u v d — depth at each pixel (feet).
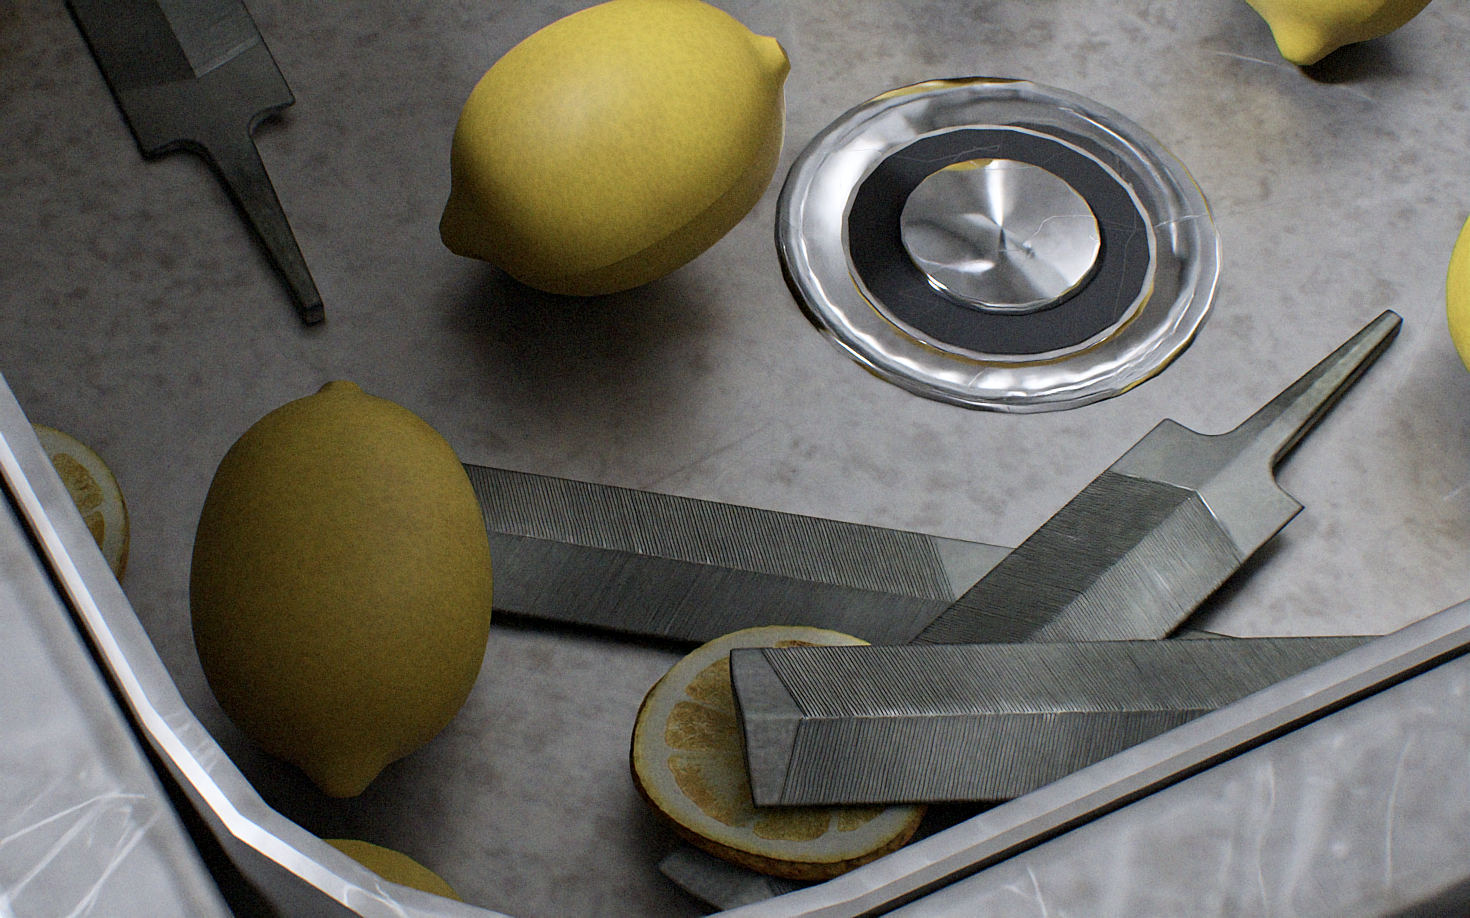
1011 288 2.578
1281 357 2.566
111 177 2.610
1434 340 2.583
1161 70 2.729
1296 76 2.733
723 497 2.466
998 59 2.727
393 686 2.210
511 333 2.542
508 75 2.474
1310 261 2.622
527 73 2.464
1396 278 2.617
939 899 1.093
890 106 2.685
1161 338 2.565
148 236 2.578
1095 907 1.092
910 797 2.254
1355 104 2.719
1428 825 1.116
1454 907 1.111
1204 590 2.410
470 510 2.272
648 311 2.561
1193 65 2.734
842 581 2.408
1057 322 2.573
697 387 2.522
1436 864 1.109
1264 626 2.425
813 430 2.505
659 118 2.435
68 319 2.529
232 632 2.217
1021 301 2.571
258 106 2.638
